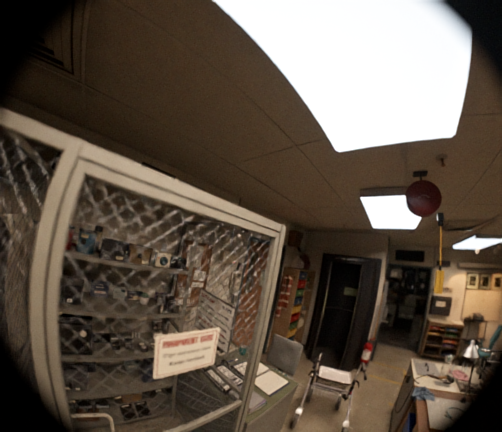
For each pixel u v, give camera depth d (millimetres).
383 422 1001
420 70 303
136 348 1036
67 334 663
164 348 443
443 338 2069
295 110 731
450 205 1105
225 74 589
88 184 1077
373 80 409
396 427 766
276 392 1049
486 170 559
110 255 929
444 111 381
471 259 2293
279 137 961
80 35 309
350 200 1652
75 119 879
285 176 1456
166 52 480
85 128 1003
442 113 393
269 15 297
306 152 1051
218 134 1029
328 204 1913
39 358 171
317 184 1474
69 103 700
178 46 458
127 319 1262
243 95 691
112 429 405
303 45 369
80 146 291
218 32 407
